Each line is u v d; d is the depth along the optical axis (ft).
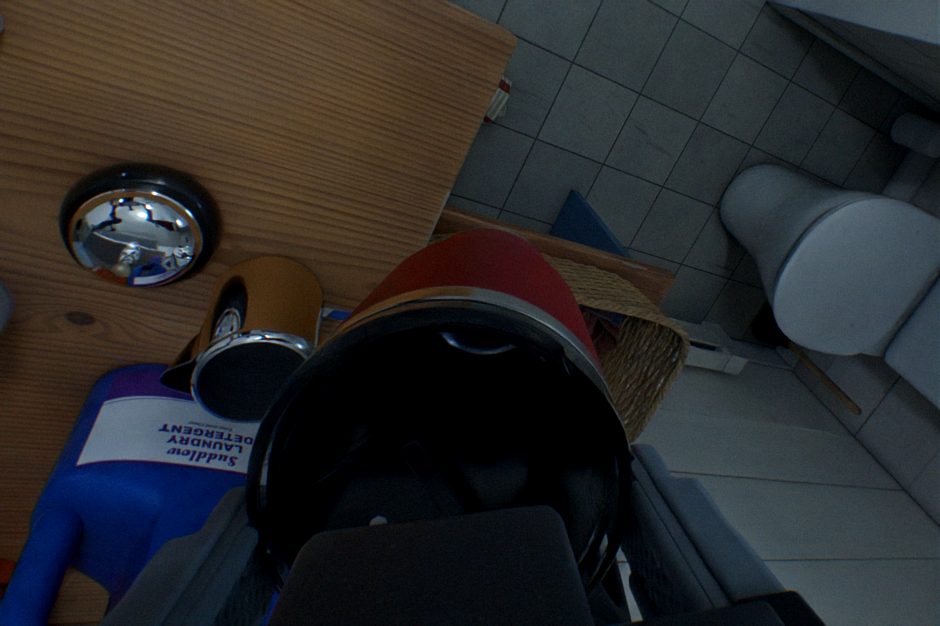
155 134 1.263
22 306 1.324
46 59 1.145
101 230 1.185
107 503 1.181
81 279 1.340
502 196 4.972
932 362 5.012
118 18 1.154
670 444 4.434
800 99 5.571
